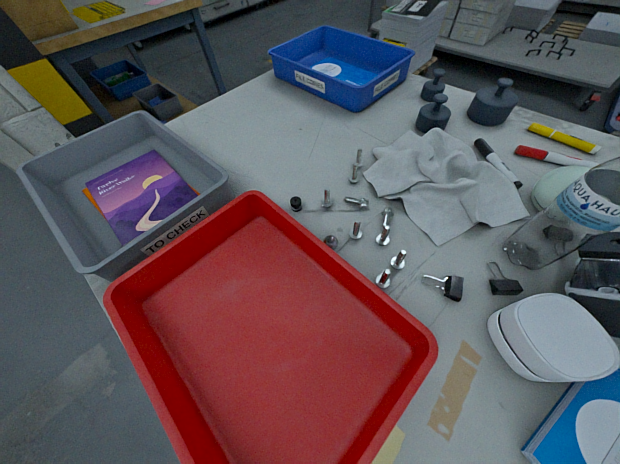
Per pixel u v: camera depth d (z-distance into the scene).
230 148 0.551
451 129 0.550
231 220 0.388
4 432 0.976
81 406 1.009
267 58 2.760
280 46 0.694
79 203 0.472
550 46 2.140
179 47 3.044
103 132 0.507
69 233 0.379
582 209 0.263
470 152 0.488
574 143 0.490
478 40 2.204
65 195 0.485
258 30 3.243
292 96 0.662
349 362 0.300
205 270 0.379
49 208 0.395
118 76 2.071
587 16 2.932
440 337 0.315
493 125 0.548
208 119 0.619
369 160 0.507
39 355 1.126
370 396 0.280
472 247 0.384
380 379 0.289
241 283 0.364
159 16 1.071
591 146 0.477
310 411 0.275
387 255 0.383
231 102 0.660
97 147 0.513
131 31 1.050
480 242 0.388
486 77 2.297
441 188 0.415
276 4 3.806
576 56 2.018
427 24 1.871
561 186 0.369
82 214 0.456
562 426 0.249
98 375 1.068
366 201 0.422
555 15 3.004
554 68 1.933
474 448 0.256
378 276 0.353
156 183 0.484
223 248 0.400
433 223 0.406
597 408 0.256
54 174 0.486
